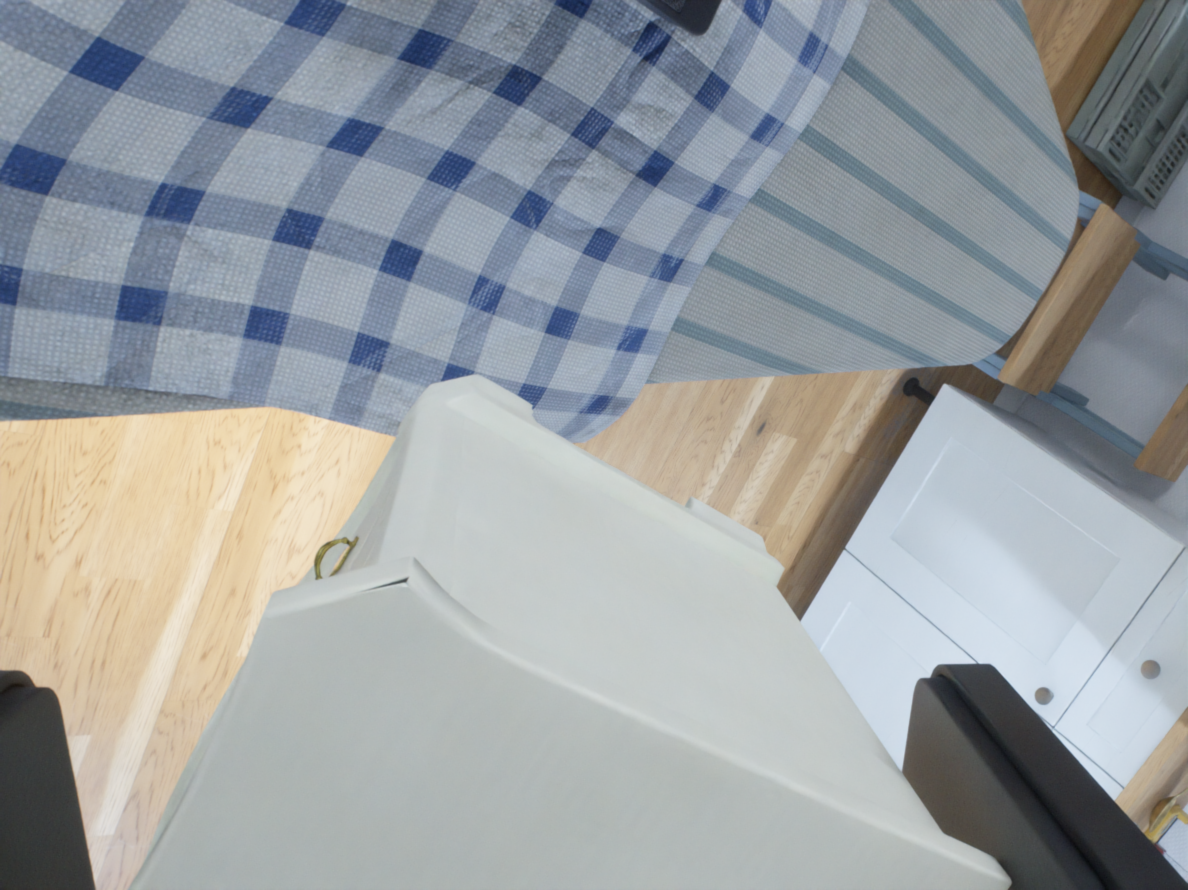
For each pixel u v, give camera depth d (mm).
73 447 1106
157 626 1295
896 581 1954
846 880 74
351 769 60
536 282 345
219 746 57
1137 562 1679
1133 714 1679
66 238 252
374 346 320
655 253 369
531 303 348
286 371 307
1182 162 2035
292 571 1375
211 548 1279
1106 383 2142
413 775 61
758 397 1770
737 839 70
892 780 93
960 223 471
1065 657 1745
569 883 67
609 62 316
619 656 79
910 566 1937
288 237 286
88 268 259
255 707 57
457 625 59
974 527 1869
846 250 434
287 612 55
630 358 389
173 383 288
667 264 375
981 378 2194
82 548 1176
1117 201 2129
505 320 345
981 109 436
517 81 301
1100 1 1736
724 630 103
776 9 342
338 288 303
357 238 298
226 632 1365
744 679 93
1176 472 1973
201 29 245
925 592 1915
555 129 317
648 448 1671
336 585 57
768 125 368
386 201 297
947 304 501
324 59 266
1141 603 1672
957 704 94
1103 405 2143
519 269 338
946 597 1888
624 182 344
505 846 65
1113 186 2087
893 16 377
